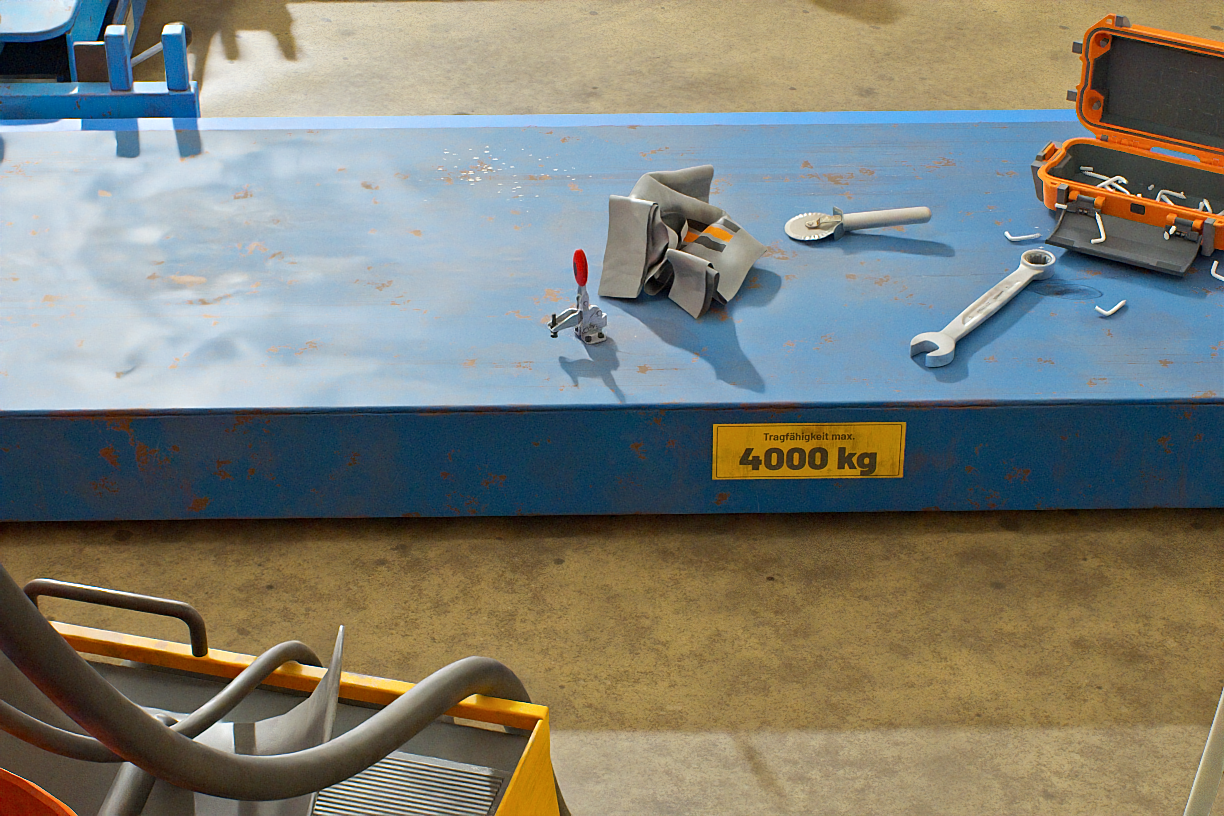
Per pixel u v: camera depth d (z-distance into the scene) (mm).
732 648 2803
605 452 2900
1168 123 3237
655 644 2809
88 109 3437
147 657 1684
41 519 2936
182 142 3350
